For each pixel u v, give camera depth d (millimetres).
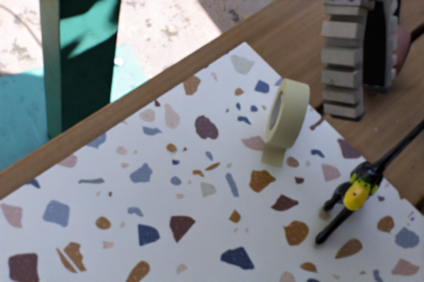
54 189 442
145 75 1479
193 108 503
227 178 477
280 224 467
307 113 525
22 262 412
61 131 1158
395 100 556
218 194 468
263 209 470
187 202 460
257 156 493
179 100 504
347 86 373
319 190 489
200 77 520
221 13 1631
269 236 460
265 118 513
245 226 460
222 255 444
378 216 489
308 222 473
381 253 473
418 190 512
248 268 444
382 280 462
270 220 467
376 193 500
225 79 525
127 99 495
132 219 444
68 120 1131
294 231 467
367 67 424
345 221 480
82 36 926
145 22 1561
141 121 486
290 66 549
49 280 409
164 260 433
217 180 474
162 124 489
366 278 460
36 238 422
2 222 422
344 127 528
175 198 459
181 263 435
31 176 445
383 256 472
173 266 433
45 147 459
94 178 453
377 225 485
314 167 499
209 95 513
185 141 486
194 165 477
